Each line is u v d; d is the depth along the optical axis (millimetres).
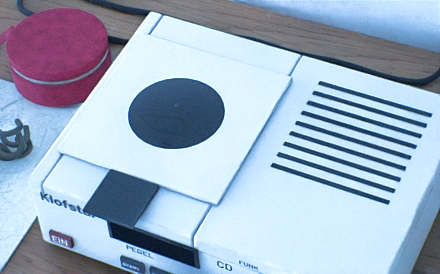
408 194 1079
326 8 1379
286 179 1097
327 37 1356
